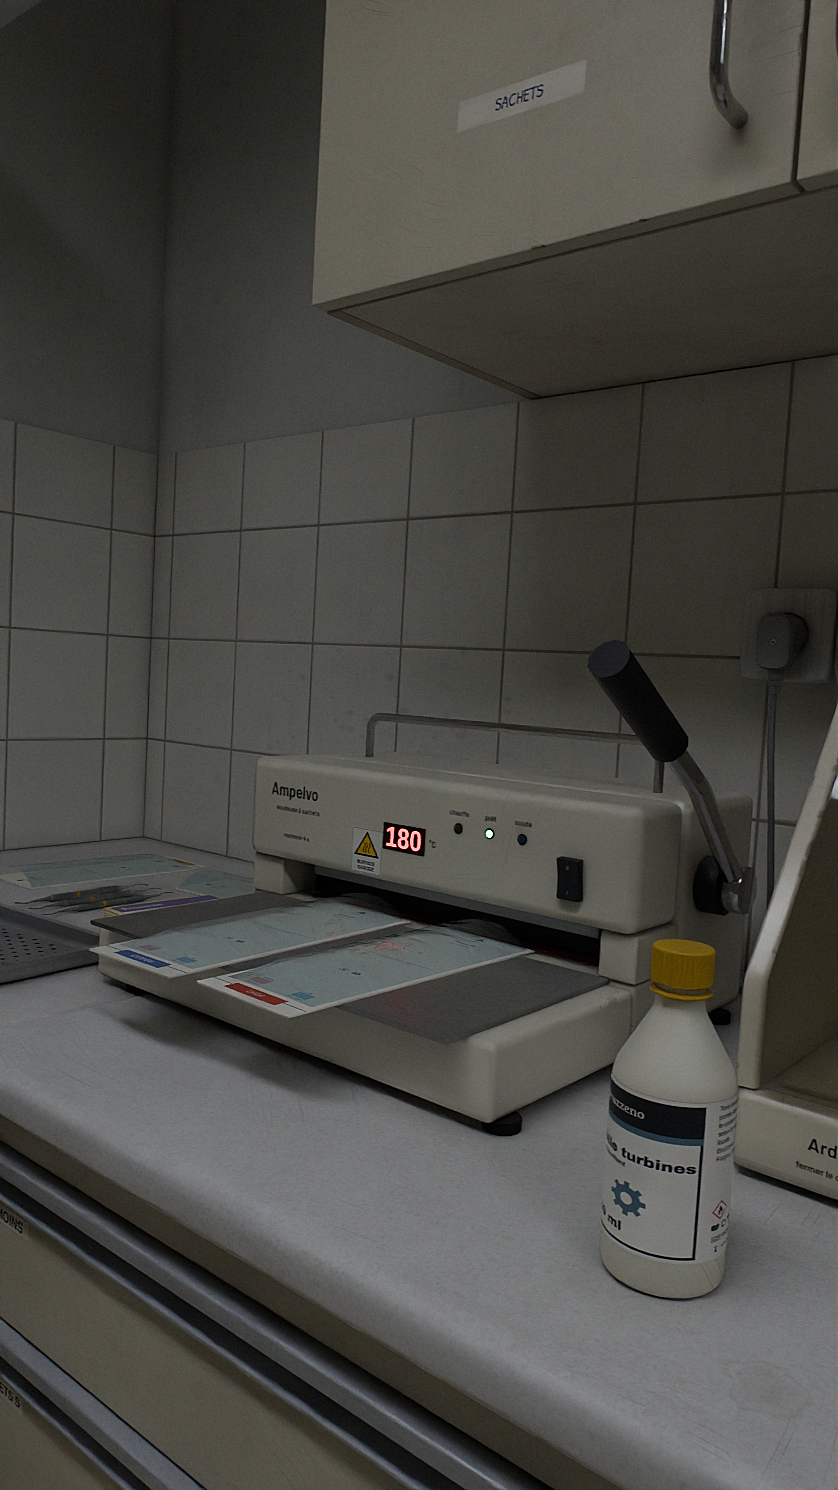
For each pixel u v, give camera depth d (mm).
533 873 781
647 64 689
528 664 1146
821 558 944
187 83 1511
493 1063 614
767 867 930
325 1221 515
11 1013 787
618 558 1074
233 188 1451
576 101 723
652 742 666
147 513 1556
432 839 842
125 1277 620
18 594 1413
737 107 634
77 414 1462
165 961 728
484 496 1180
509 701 1163
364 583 1299
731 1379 414
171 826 1554
